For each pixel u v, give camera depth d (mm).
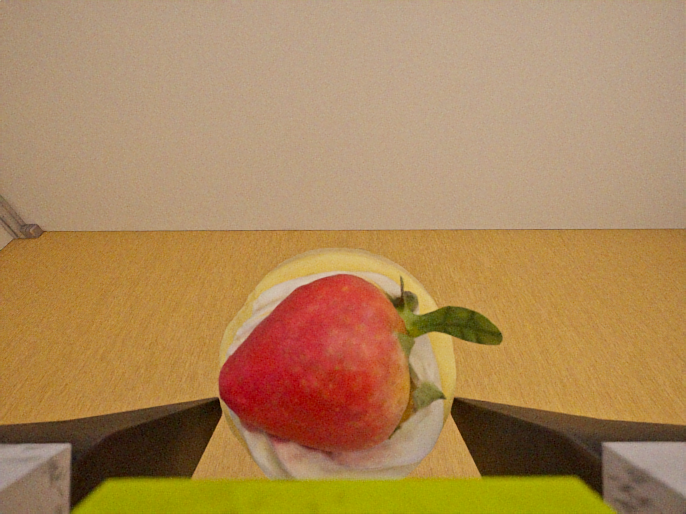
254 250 514
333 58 370
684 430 55
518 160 458
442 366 94
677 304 432
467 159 457
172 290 455
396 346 68
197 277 473
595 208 516
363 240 530
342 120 419
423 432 84
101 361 378
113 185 488
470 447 89
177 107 408
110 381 360
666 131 429
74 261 499
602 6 336
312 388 64
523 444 64
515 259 496
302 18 344
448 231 545
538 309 428
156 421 66
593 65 374
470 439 89
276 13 341
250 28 350
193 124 423
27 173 474
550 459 56
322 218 531
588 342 392
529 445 62
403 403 70
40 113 413
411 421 81
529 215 526
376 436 69
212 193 498
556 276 470
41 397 348
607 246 516
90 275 477
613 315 420
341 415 65
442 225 541
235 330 91
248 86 391
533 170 469
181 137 435
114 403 343
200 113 413
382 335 67
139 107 408
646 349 384
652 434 53
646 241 524
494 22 346
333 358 64
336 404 64
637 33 352
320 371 64
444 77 383
